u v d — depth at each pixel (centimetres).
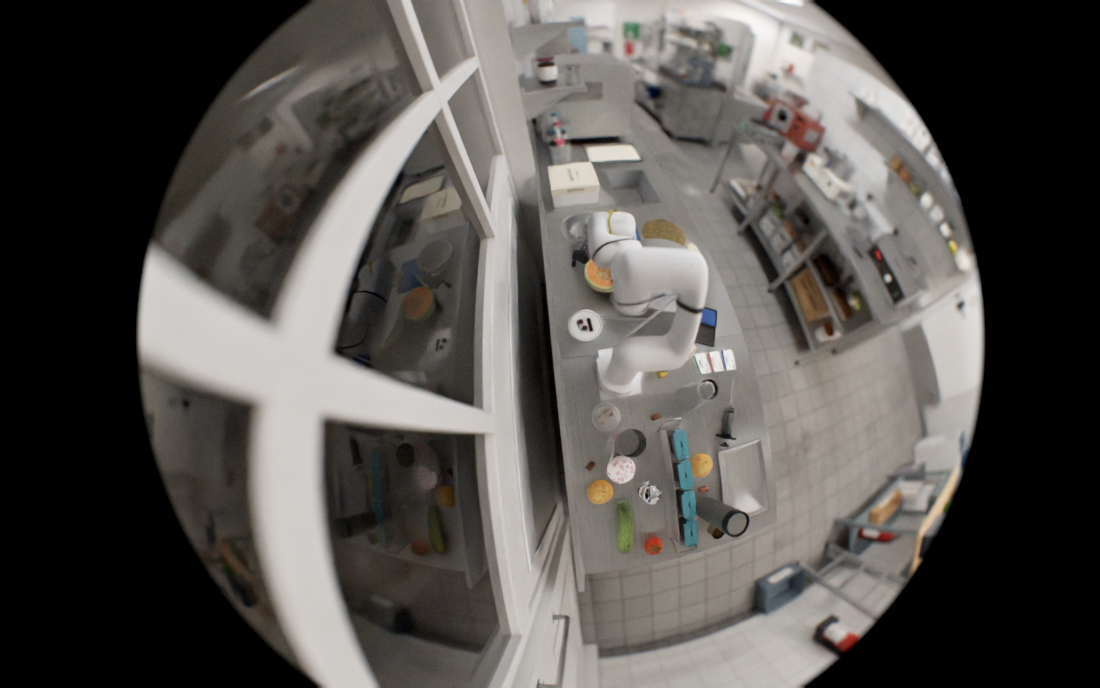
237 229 7.3
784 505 118.0
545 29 50.5
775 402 147.5
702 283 40.0
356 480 68.6
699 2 167.4
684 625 94.2
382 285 98.3
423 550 43.0
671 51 236.5
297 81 7.0
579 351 82.2
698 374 75.6
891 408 118.6
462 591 118.0
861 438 119.5
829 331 127.7
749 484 60.2
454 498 66.0
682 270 39.1
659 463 66.8
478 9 34.3
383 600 24.8
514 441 67.9
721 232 207.9
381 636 68.1
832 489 111.6
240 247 7.9
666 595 107.8
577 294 90.1
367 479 71.8
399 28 15.7
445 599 114.6
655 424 71.6
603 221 56.5
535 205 127.1
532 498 76.0
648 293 44.1
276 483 7.7
